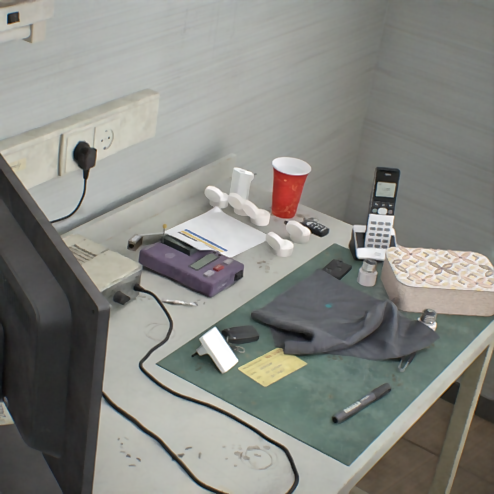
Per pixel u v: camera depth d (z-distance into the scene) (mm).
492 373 3022
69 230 2030
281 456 1592
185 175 2255
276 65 2458
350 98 2862
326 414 1690
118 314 1859
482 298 1991
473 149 2832
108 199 2099
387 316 1924
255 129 2489
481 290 1982
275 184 2226
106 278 1825
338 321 1912
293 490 1525
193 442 1592
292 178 2197
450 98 2821
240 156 2478
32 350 1252
